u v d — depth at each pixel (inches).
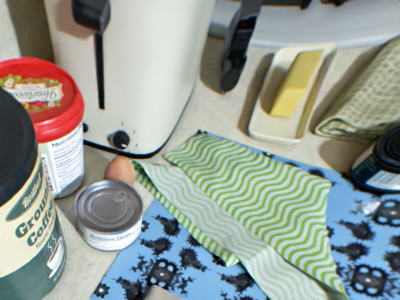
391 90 18.33
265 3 23.50
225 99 19.66
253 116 18.13
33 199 8.81
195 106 19.35
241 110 19.20
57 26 12.99
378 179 15.53
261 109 18.84
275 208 15.00
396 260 14.28
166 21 11.76
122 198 13.80
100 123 15.45
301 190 15.16
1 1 16.75
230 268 13.98
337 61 20.37
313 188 15.09
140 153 16.35
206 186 15.91
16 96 12.32
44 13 19.04
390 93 18.27
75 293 13.31
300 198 15.02
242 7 18.72
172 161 16.70
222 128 18.46
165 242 14.57
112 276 13.68
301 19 22.62
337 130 17.72
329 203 15.83
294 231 14.26
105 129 15.65
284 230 14.36
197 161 16.72
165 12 11.60
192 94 19.88
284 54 20.42
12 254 9.38
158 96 13.73
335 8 22.54
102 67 13.03
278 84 19.70
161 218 15.21
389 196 15.91
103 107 14.55
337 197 16.00
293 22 22.61
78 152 14.09
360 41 20.79
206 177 16.07
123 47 12.31
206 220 15.04
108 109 14.60
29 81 12.74
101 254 14.25
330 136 17.87
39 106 12.11
